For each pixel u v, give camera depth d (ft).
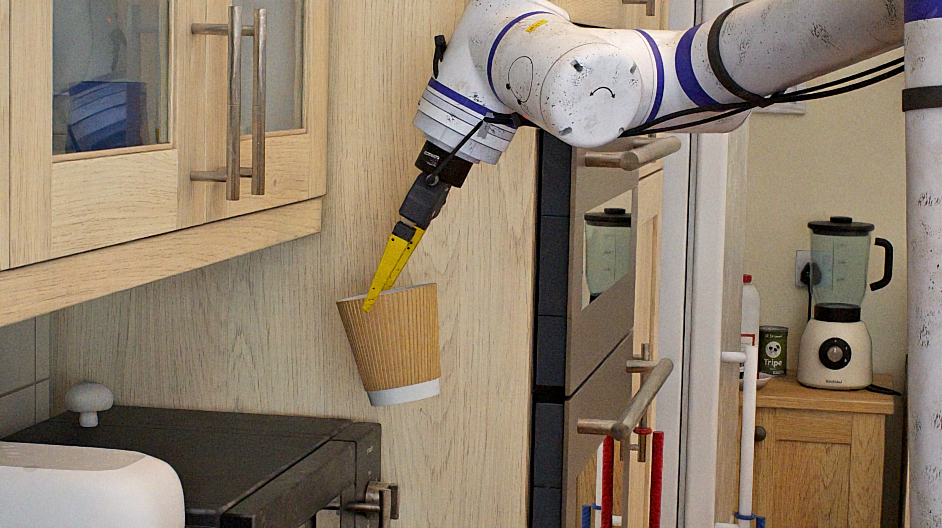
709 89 6.026
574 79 5.893
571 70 5.886
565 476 7.072
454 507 7.156
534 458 7.130
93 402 6.754
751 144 15.310
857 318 14.485
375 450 6.984
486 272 7.051
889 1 5.283
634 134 6.171
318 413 7.223
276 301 7.214
